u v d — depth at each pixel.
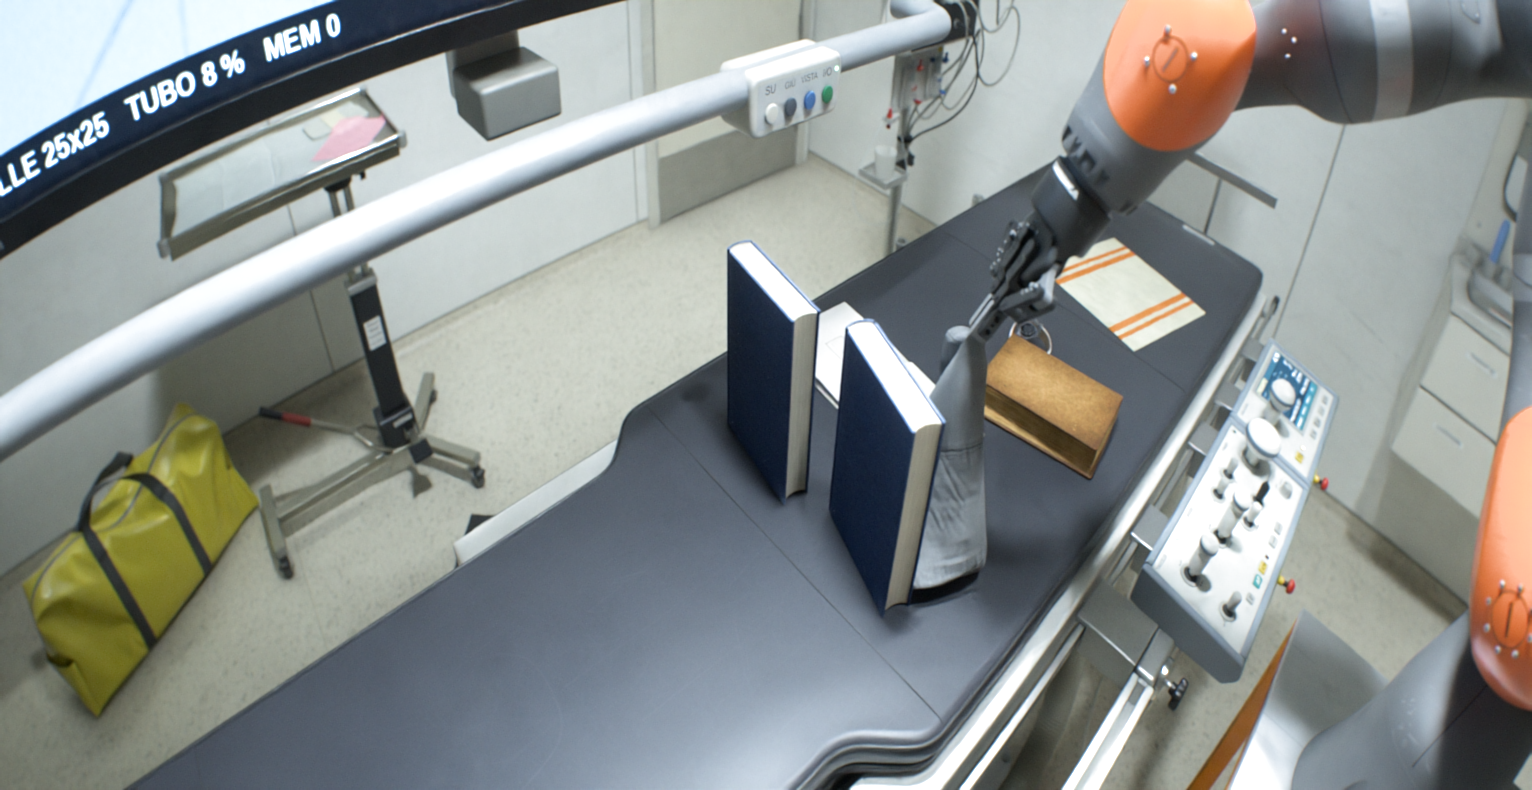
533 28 2.488
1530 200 0.411
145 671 1.582
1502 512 0.425
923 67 1.836
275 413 1.797
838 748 0.745
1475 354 1.434
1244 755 0.731
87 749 1.381
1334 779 0.629
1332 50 0.483
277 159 1.555
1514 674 0.397
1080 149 0.626
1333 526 2.206
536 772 0.696
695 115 0.843
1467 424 1.494
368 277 1.862
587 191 2.959
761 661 0.806
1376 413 2.022
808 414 0.919
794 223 3.383
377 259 2.397
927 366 1.184
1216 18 0.522
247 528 1.976
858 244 3.282
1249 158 2.142
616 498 0.960
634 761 0.715
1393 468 2.015
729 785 0.705
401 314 2.551
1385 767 0.562
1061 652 0.918
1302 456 1.199
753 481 0.995
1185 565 1.008
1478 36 0.433
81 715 1.439
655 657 0.801
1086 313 1.322
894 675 0.800
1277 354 1.403
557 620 0.824
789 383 0.868
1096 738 0.830
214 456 1.832
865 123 3.459
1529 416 0.413
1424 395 1.582
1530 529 0.392
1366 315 1.969
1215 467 1.154
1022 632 0.850
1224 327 1.333
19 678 1.446
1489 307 1.412
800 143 3.759
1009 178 2.942
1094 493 1.006
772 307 0.857
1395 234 1.820
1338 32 0.472
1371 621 1.921
